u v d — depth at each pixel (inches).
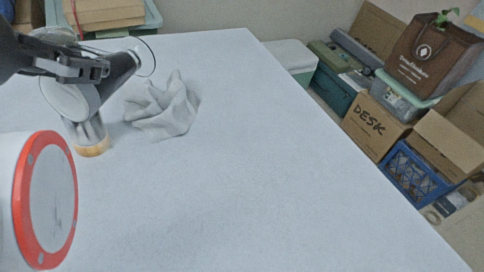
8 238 4.84
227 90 29.90
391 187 23.90
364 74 80.46
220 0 67.82
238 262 17.81
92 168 20.99
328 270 18.28
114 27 37.53
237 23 74.54
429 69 55.47
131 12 36.92
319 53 83.18
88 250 17.03
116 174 20.93
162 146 23.39
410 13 76.14
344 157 25.55
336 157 25.41
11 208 4.84
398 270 18.96
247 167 23.16
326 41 95.09
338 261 18.79
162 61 31.85
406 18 77.42
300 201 21.62
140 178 20.99
